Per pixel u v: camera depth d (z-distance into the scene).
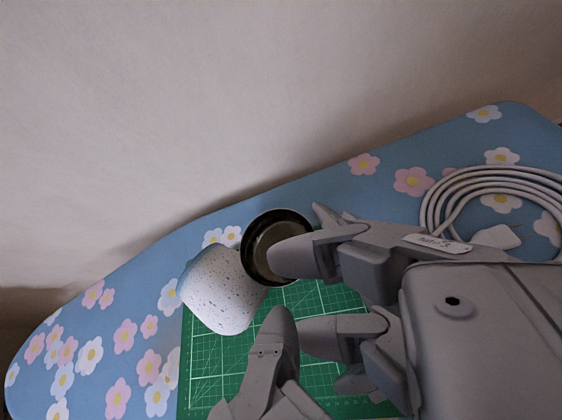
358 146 0.363
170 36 0.175
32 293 0.602
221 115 0.250
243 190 0.398
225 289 0.194
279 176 0.386
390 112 0.310
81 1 0.146
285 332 0.083
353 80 0.250
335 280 0.096
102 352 0.313
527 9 0.224
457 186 0.248
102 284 0.375
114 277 0.373
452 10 0.208
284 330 0.084
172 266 0.341
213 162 0.315
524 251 0.206
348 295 0.238
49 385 0.318
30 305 0.690
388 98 0.286
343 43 0.211
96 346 0.322
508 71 0.294
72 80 0.185
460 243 0.056
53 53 0.166
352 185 0.300
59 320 0.371
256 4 0.170
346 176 0.309
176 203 0.384
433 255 0.055
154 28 0.168
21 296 0.602
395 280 0.069
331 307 0.238
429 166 0.275
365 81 0.255
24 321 0.846
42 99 0.192
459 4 0.204
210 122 0.254
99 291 0.370
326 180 0.317
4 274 0.464
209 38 0.182
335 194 0.302
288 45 0.201
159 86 0.206
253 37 0.189
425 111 0.326
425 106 0.316
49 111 0.202
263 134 0.290
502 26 0.234
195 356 0.264
